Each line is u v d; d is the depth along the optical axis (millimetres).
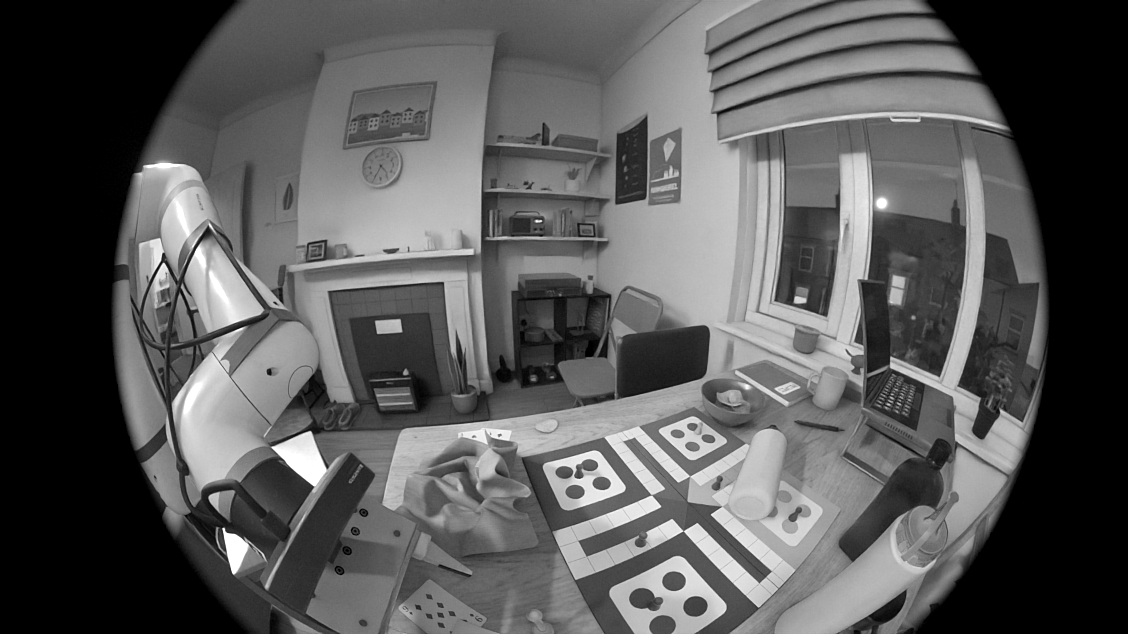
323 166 1106
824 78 391
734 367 1048
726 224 1032
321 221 1205
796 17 351
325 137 1046
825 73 382
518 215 1911
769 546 225
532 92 1733
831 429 429
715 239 1103
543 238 1860
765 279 1019
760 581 178
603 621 165
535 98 1757
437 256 1399
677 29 957
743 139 887
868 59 230
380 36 873
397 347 1580
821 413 500
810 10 287
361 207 1297
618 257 1958
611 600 192
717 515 300
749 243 1024
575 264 2257
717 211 1067
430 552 164
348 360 1467
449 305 1622
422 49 1088
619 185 1839
